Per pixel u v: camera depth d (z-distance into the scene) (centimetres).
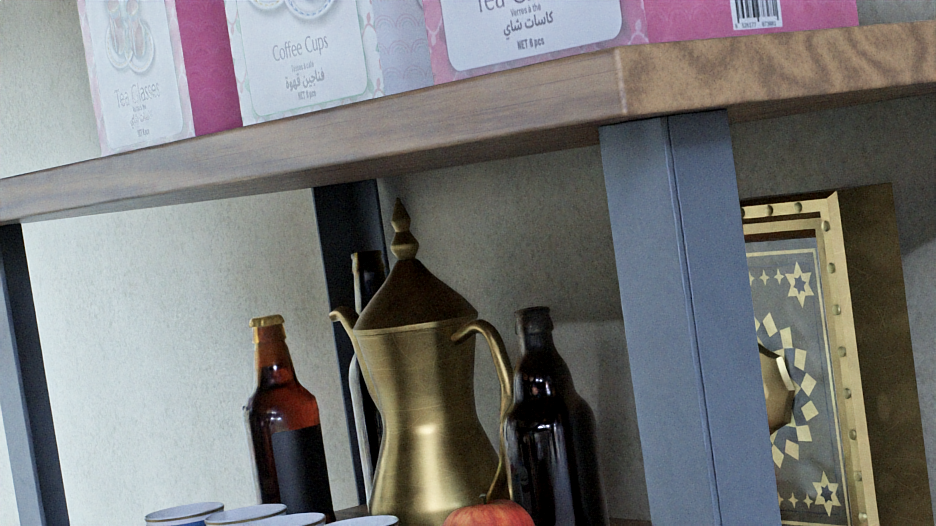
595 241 160.6
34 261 253.6
